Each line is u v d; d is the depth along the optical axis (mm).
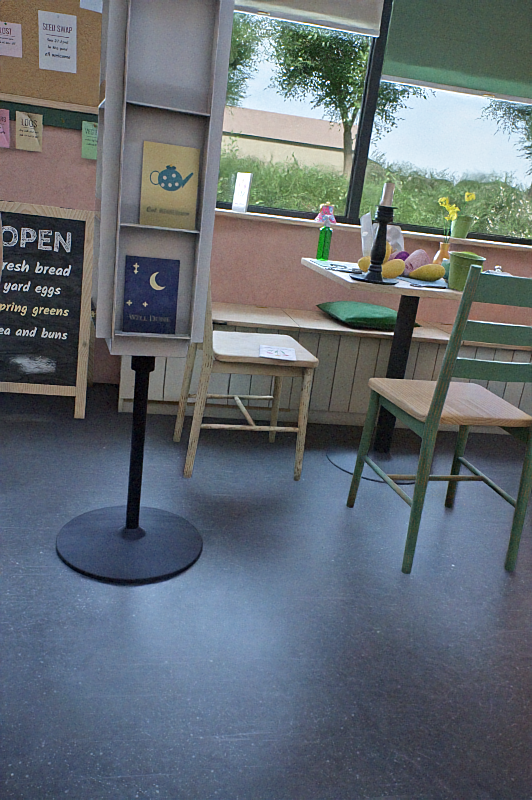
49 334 2634
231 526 1972
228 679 1353
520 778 1205
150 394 2792
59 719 1204
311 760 1184
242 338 2414
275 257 3132
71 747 1150
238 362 2183
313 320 2970
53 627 1442
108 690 1286
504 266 3341
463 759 1230
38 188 2866
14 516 1876
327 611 1620
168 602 1577
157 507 2031
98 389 3080
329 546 1928
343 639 1523
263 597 1643
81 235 2634
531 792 1179
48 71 2718
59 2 2649
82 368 2663
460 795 1153
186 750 1172
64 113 2775
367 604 1669
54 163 2845
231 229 3057
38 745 1146
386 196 2015
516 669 1498
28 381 2630
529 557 2015
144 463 2336
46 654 1360
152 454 2421
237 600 1618
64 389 2654
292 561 1823
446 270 2300
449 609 1693
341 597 1685
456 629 1615
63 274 2630
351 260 3198
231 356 2154
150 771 1122
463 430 2186
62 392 2654
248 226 3065
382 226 2043
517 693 1422
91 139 2818
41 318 2624
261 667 1400
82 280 2643
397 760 1208
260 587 1684
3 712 1205
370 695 1360
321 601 1657
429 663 1480
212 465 2391
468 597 1759
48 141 2814
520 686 1444
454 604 1718
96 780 1093
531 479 1852
